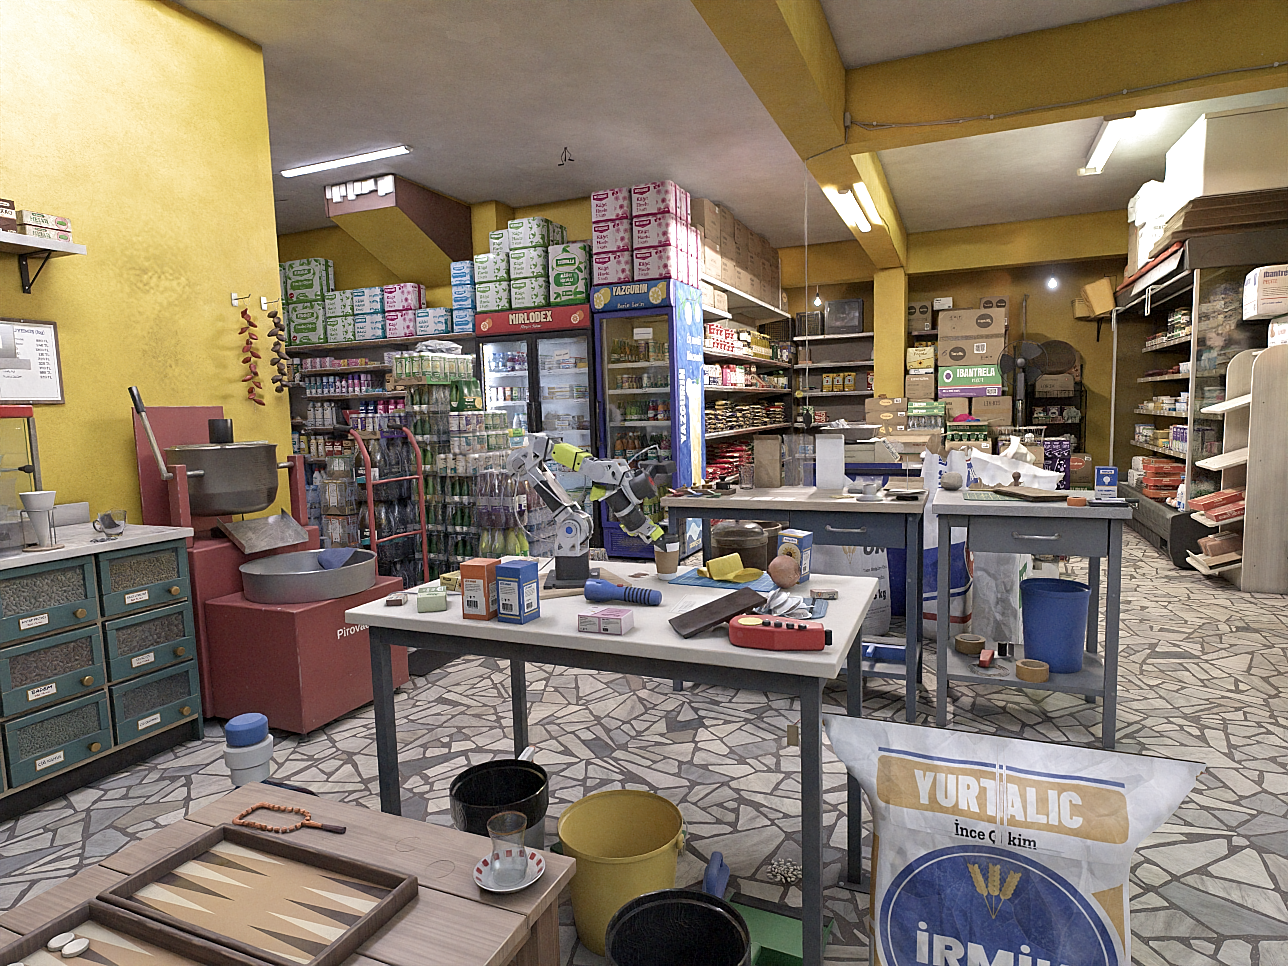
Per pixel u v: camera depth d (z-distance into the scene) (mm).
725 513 2962
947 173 6045
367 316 6624
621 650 1376
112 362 3035
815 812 1297
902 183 6287
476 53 3797
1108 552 2471
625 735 2722
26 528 2354
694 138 5090
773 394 9345
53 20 2825
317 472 7092
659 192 5419
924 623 3720
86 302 2943
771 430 9432
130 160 3090
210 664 2875
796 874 1882
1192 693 2952
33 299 2776
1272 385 4275
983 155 5623
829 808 2193
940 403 7341
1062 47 3692
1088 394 8381
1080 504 2457
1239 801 2168
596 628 1421
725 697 3050
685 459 5750
